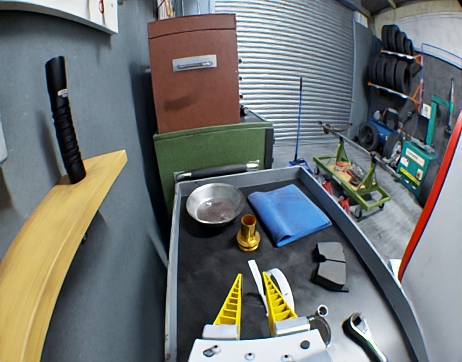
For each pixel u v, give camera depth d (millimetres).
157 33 456
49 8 93
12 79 80
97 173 200
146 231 633
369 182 1516
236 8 2064
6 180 91
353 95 2871
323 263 290
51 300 73
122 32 432
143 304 474
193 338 228
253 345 85
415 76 1496
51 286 77
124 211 460
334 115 3057
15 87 90
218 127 615
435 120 1226
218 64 536
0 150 64
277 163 2614
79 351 156
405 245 1064
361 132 2983
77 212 135
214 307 270
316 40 2365
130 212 504
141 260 535
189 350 212
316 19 2179
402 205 1517
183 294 291
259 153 682
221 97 588
